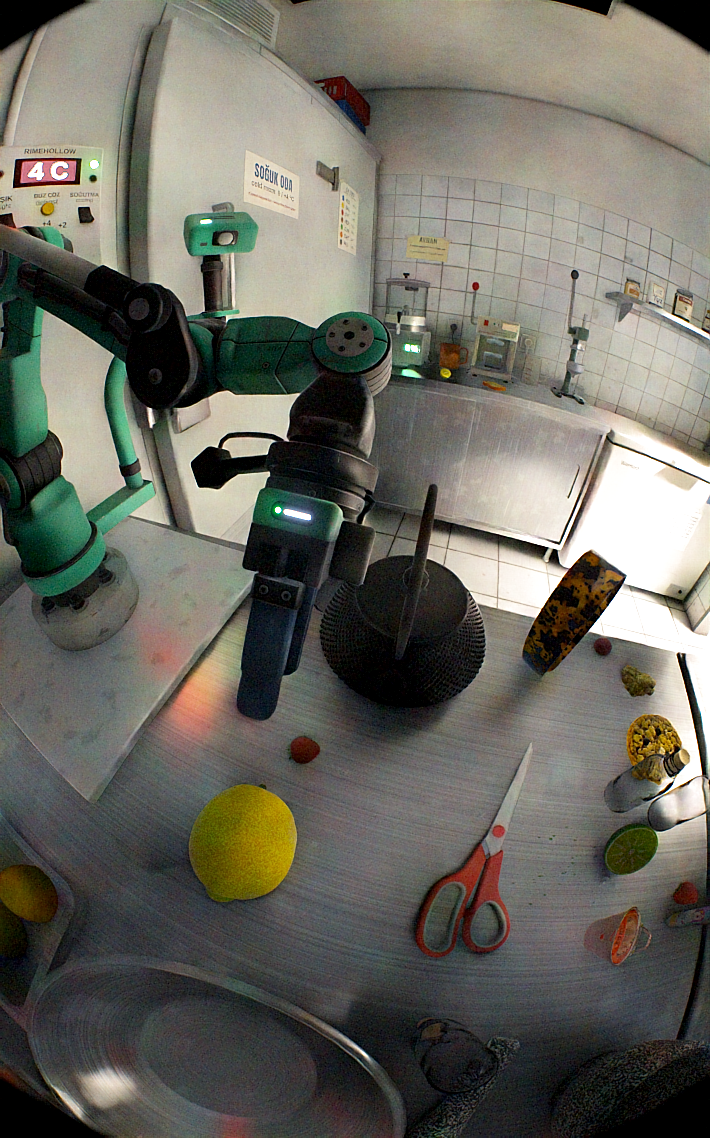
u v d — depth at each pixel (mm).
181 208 410
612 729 297
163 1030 72
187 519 817
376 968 148
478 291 1578
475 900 183
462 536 2058
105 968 82
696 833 182
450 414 1578
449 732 310
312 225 832
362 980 139
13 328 163
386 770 282
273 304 837
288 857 186
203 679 341
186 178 369
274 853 179
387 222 1442
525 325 1611
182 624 376
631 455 1319
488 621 417
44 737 245
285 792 262
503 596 1691
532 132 765
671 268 988
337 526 154
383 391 1610
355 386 161
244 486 1005
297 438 165
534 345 1656
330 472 154
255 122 385
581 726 305
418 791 267
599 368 1588
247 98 307
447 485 1818
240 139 396
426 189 1239
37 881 133
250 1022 98
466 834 234
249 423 936
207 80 197
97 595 339
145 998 89
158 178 320
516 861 211
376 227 1479
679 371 1351
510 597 1686
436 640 279
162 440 686
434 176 1167
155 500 767
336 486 161
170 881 187
